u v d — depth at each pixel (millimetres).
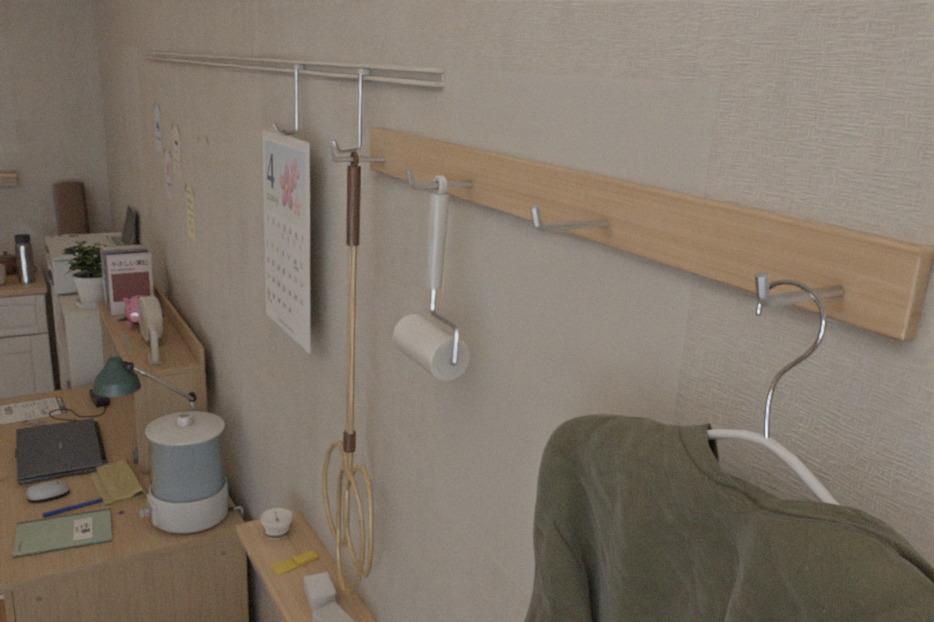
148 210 2942
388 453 1251
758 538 515
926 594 436
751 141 598
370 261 1233
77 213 3681
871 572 454
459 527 1070
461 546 1071
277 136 1427
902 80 495
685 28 642
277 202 1468
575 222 706
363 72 1145
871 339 531
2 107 3557
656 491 606
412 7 1033
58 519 1968
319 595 1380
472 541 1043
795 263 559
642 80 690
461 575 1080
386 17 1100
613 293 752
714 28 617
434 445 1109
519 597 955
